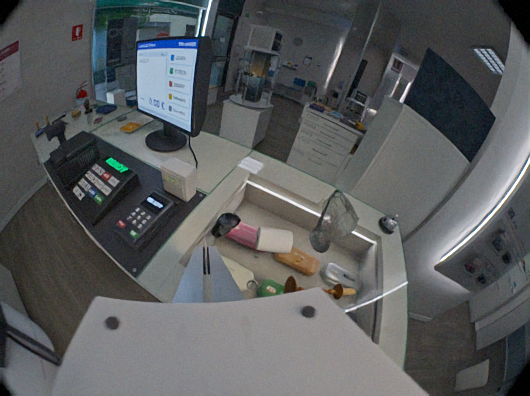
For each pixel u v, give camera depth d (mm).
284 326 54
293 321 56
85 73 1148
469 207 487
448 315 1229
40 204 1052
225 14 2581
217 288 102
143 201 415
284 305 65
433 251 732
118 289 964
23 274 558
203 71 414
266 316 59
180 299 87
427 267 814
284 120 3785
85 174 420
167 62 422
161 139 645
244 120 2180
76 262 937
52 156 326
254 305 64
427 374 710
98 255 1061
